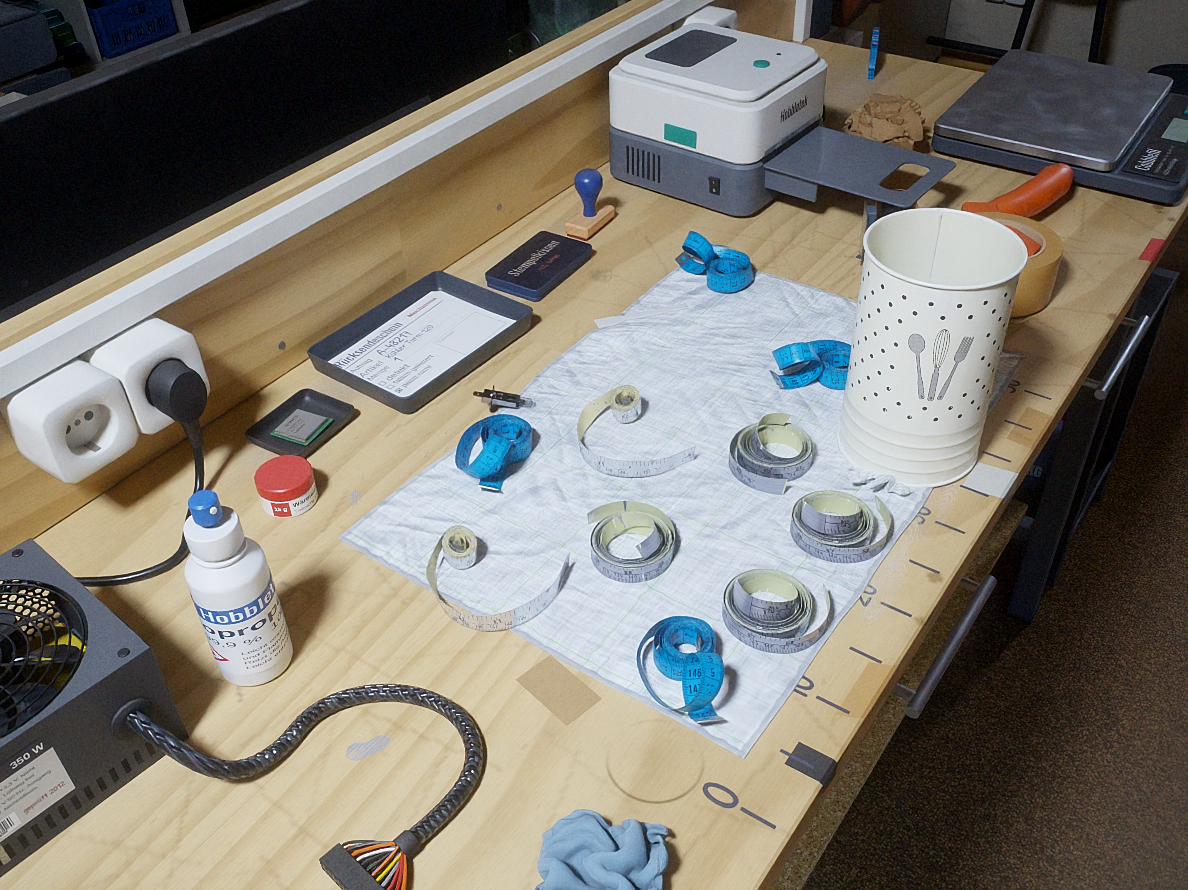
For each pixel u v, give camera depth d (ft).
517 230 3.876
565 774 2.187
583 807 2.129
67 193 3.204
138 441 2.899
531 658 2.412
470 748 2.198
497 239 3.831
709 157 3.813
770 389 3.122
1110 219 3.817
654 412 3.057
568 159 4.043
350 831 2.104
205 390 2.719
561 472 2.877
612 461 2.826
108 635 2.123
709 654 2.253
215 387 3.049
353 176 3.124
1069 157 3.911
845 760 2.265
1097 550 6.486
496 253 3.758
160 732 2.108
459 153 3.539
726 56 3.875
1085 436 5.251
